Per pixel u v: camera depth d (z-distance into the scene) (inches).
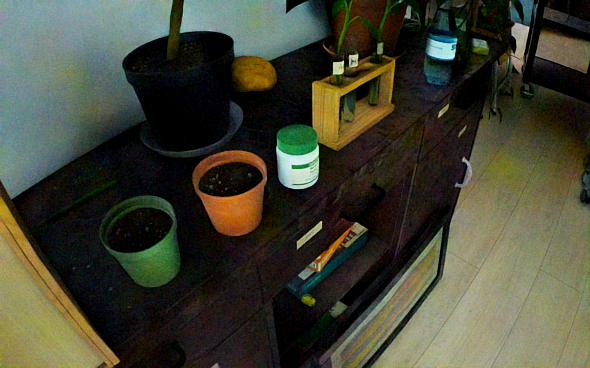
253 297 24.22
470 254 61.97
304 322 37.24
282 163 21.47
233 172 19.54
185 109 22.71
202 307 17.75
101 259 18.79
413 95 30.33
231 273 18.31
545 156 81.74
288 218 20.65
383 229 43.69
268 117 28.24
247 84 29.57
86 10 21.81
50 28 20.49
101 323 15.94
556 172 77.18
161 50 25.28
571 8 22.71
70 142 25.47
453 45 29.05
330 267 40.61
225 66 22.47
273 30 35.57
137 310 16.54
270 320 27.59
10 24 18.22
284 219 20.61
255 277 23.30
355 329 39.88
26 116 21.92
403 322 51.76
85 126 25.90
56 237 19.97
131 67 23.57
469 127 46.97
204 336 21.99
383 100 28.18
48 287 10.60
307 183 22.08
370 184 29.95
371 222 44.52
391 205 40.85
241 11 31.72
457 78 32.91
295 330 36.60
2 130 20.88
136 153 25.69
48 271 10.38
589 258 58.36
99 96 25.73
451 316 53.51
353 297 53.44
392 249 44.35
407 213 41.02
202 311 20.72
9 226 8.81
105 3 22.59
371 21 31.04
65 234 20.15
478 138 87.39
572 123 93.40
